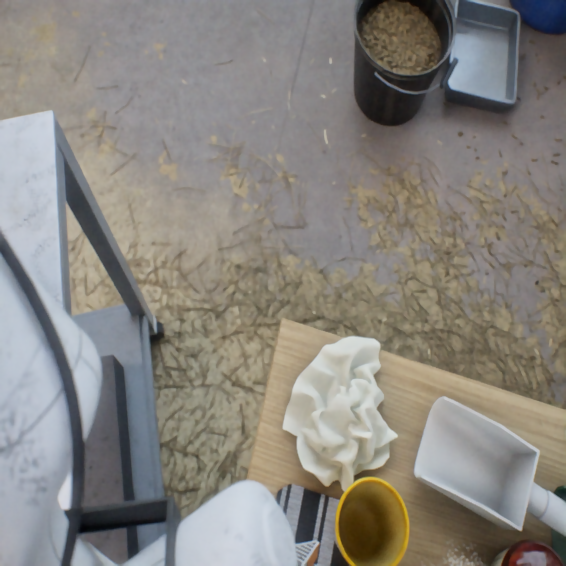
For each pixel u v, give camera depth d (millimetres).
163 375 1628
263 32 1957
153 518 372
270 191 1785
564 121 1886
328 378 768
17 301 254
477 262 1742
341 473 743
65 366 256
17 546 268
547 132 1873
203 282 1706
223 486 1549
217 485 1544
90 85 1887
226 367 1638
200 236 1748
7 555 272
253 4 1989
